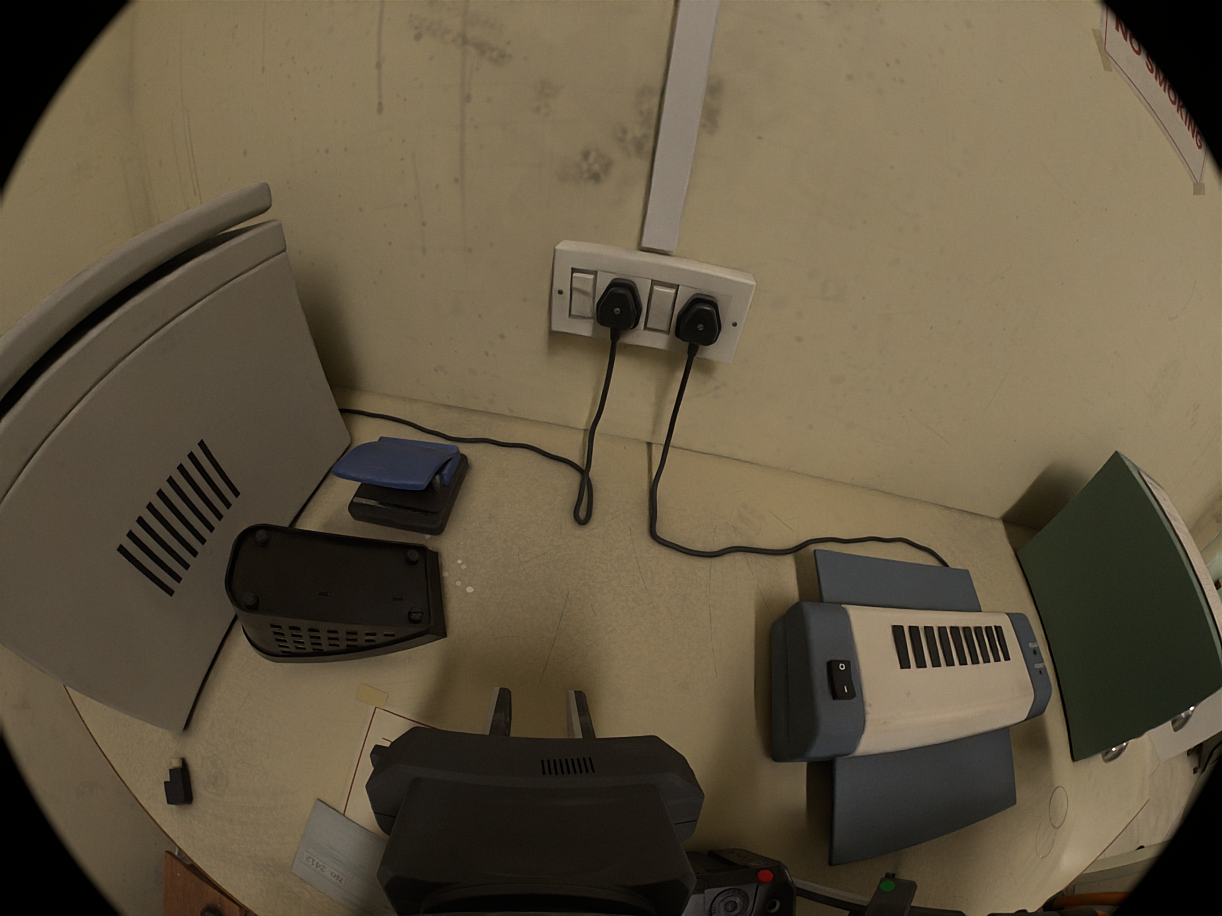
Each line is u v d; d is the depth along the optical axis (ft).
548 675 0.929
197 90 0.486
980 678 0.707
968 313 0.933
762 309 1.138
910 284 0.942
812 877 0.543
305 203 0.995
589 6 0.552
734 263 1.051
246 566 0.643
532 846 0.226
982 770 0.595
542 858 0.213
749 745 0.828
